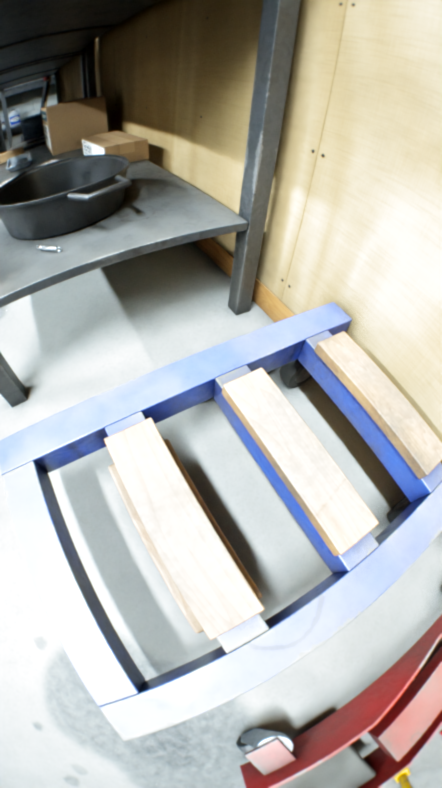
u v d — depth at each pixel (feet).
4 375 1.624
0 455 1.086
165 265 2.761
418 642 1.092
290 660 0.769
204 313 2.419
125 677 0.707
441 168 0.802
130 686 0.690
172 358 2.153
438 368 1.286
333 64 0.831
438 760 0.596
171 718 0.634
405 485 1.246
